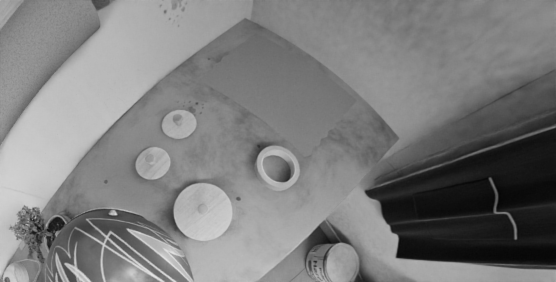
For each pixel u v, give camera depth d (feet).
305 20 0.625
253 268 1.325
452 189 0.495
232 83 1.111
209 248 1.418
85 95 1.106
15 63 0.450
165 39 0.930
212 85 1.172
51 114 1.088
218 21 0.884
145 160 1.357
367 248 1.941
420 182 0.690
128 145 1.503
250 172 1.226
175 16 0.762
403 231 1.098
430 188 0.649
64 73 0.862
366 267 2.175
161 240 0.925
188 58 1.177
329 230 2.642
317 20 0.567
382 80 0.548
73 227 0.917
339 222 2.285
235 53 1.022
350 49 0.567
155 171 1.425
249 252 1.320
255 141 1.166
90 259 0.803
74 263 0.817
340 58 0.674
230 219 1.298
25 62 0.464
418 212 0.824
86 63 0.873
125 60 0.985
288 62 0.885
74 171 1.709
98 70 0.967
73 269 0.815
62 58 0.542
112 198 1.620
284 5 0.626
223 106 1.188
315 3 0.481
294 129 1.027
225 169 1.286
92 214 0.969
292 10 0.622
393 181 0.916
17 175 1.345
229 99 1.158
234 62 1.049
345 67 0.699
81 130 1.387
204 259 1.442
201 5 0.717
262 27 0.861
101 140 1.576
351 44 0.535
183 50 1.087
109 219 0.906
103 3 0.410
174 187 1.437
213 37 1.036
